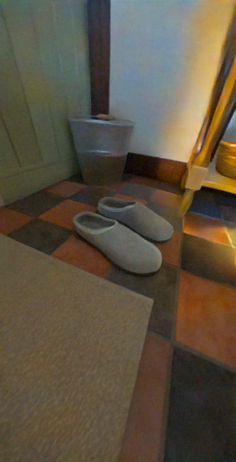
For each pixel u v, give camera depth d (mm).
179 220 520
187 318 258
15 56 389
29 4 382
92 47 601
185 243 423
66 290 271
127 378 184
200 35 484
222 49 484
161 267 345
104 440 145
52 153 612
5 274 283
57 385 173
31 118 484
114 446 142
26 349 197
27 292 260
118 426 153
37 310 238
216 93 504
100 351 204
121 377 184
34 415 153
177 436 155
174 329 243
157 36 521
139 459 141
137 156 808
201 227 498
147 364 202
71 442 142
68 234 406
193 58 521
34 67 442
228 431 160
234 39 424
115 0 505
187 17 471
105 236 328
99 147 557
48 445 139
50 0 423
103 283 290
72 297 261
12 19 358
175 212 564
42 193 586
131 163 845
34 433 144
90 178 671
